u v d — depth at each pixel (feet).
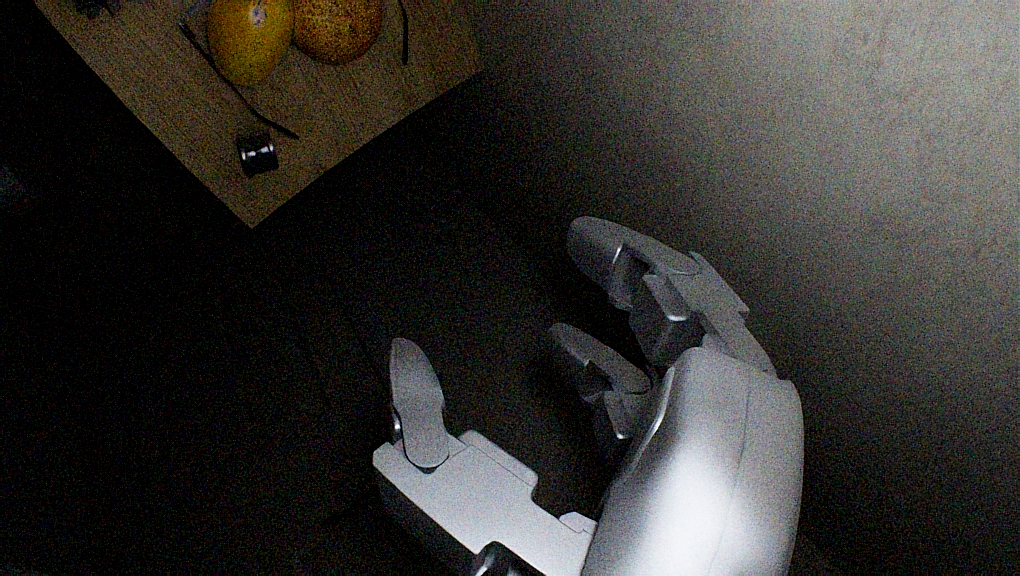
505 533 0.265
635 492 0.239
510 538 0.262
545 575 0.242
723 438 0.238
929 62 0.297
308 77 0.960
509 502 0.286
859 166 0.462
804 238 0.637
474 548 0.254
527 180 1.662
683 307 0.374
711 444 0.236
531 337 2.212
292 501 2.022
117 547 2.043
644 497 0.229
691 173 0.804
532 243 2.231
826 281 0.644
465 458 0.316
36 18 1.641
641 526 0.216
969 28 0.237
